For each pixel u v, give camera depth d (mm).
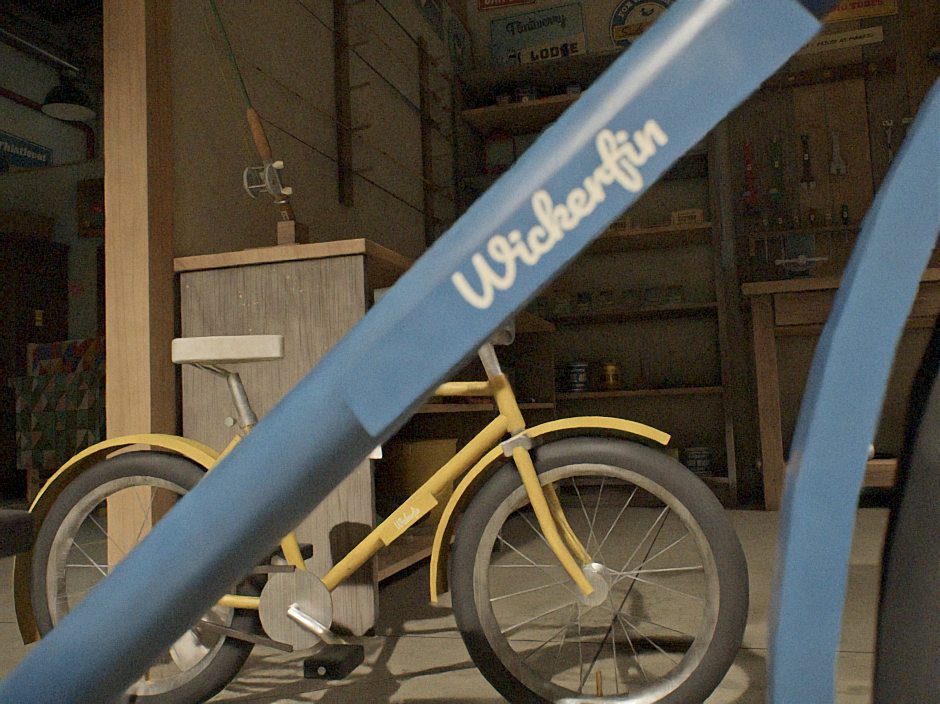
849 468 195
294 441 248
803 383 3836
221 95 2091
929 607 197
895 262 198
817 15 228
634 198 224
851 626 1608
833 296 3285
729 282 3954
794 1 216
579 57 3813
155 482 1285
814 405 211
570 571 1088
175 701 1243
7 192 7075
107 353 1788
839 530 195
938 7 3762
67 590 2298
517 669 1141
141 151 1796
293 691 1363
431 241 3511
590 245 3905
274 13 2378
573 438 1145
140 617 261
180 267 1849
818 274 3828
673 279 4027
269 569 1195
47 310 6617
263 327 1794
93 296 6765
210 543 255
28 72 9623
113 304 1792
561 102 3844
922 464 205
